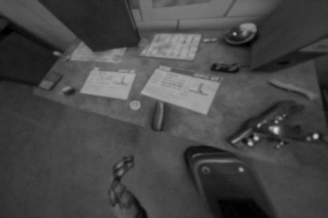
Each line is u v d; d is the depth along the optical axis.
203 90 0.340
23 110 1.517
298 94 0.281
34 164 1.137
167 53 0.433
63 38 0.825
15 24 0.775
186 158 0.861
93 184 0.934
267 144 0.254
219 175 0.601
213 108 0.314
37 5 0.533
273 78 0.311
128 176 0.900
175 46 0.439
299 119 0.260
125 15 0.346
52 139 1.214
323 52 0.211
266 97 0.295
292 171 0.704
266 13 0.342
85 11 0.335
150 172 0.877
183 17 0.421
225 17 0.385
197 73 0.369
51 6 0.321
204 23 0.426
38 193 1.006
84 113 1.263
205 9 0.371
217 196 0.570
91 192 0.912
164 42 0.462
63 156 1.101
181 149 0.894
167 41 0.461
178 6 0.382
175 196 0.782
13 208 1.000
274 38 0.279
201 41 0.425
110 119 1.155
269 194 0.685
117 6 0.318
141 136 1.010
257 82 0.316
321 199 0.632
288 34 0.244
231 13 0.365
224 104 0.312
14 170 1.160
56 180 1.018
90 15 0.348
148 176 0.868
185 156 0.868
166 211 0.760
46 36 0.857
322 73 0.567
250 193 0.548
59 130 1.243
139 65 0.446
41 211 0.938
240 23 0.393
